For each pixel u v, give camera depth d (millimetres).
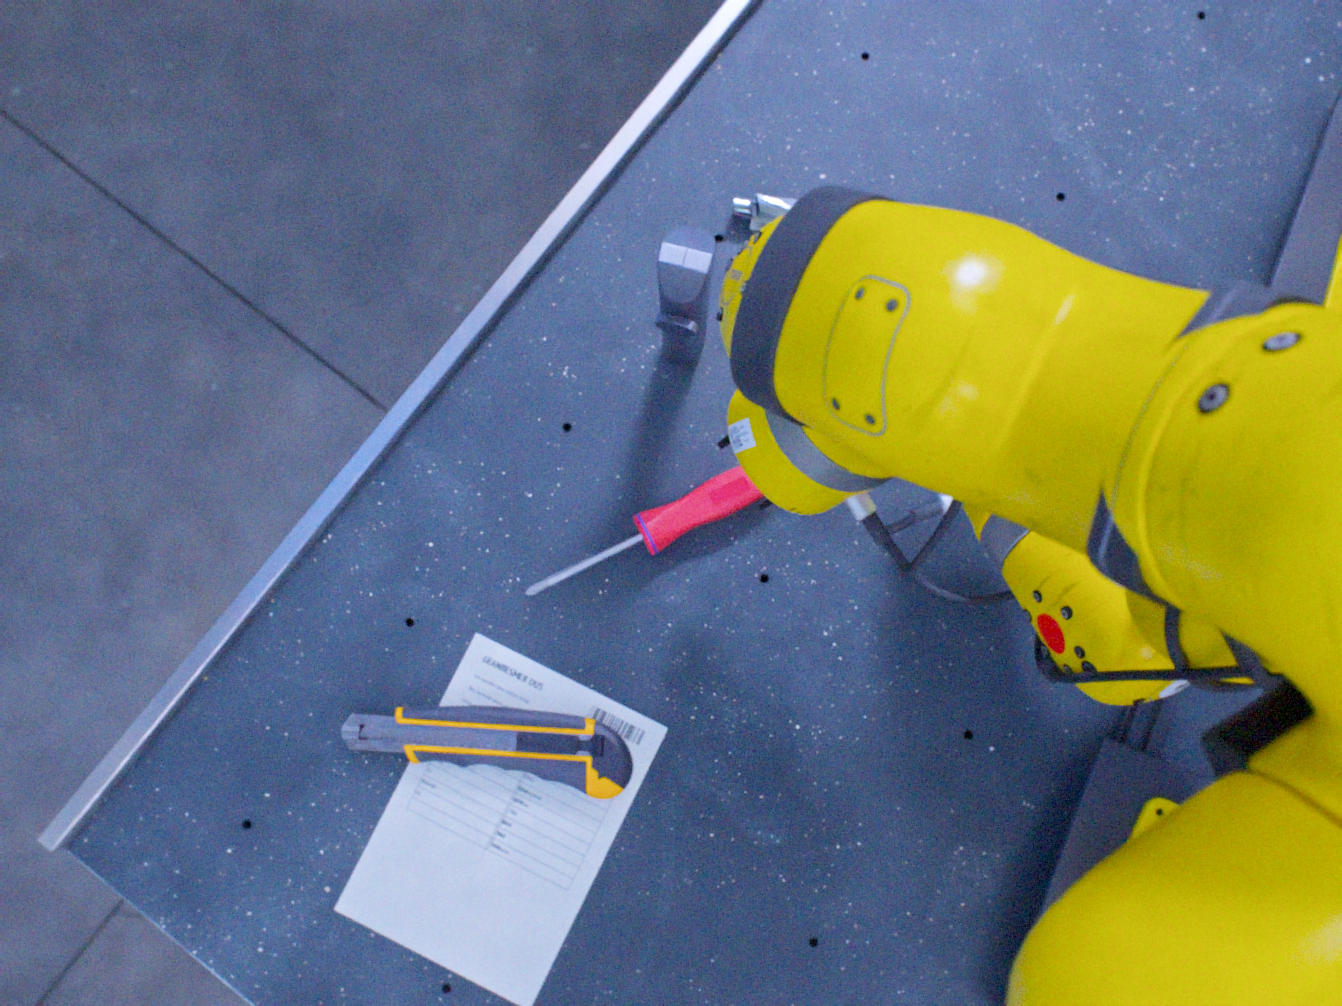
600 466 650
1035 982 245
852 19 679
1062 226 664
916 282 295
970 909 622
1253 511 215
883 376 299
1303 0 678
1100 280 302
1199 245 662
